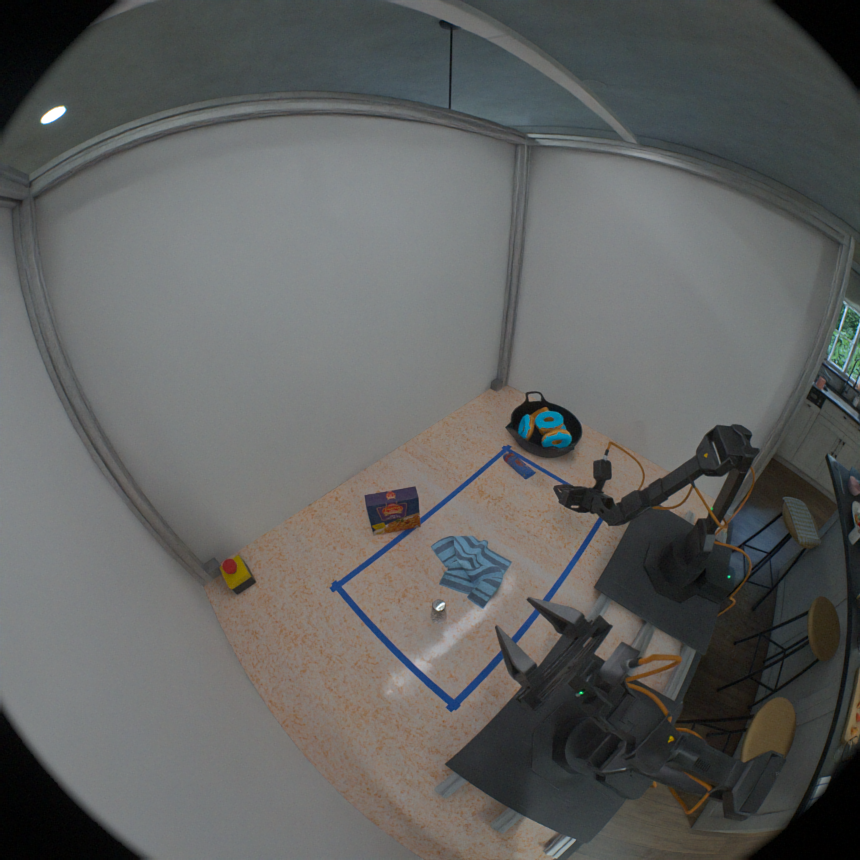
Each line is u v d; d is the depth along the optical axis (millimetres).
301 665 547
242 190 414
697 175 527
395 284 791
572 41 748
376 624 648
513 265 1089
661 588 641
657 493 569
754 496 1847
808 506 1644
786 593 1063
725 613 1201
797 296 462
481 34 198
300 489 855
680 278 727
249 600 650
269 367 639
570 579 736
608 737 312
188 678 276
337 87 1518
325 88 1490
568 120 2264
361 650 595
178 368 478
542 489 972
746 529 1625
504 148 796
